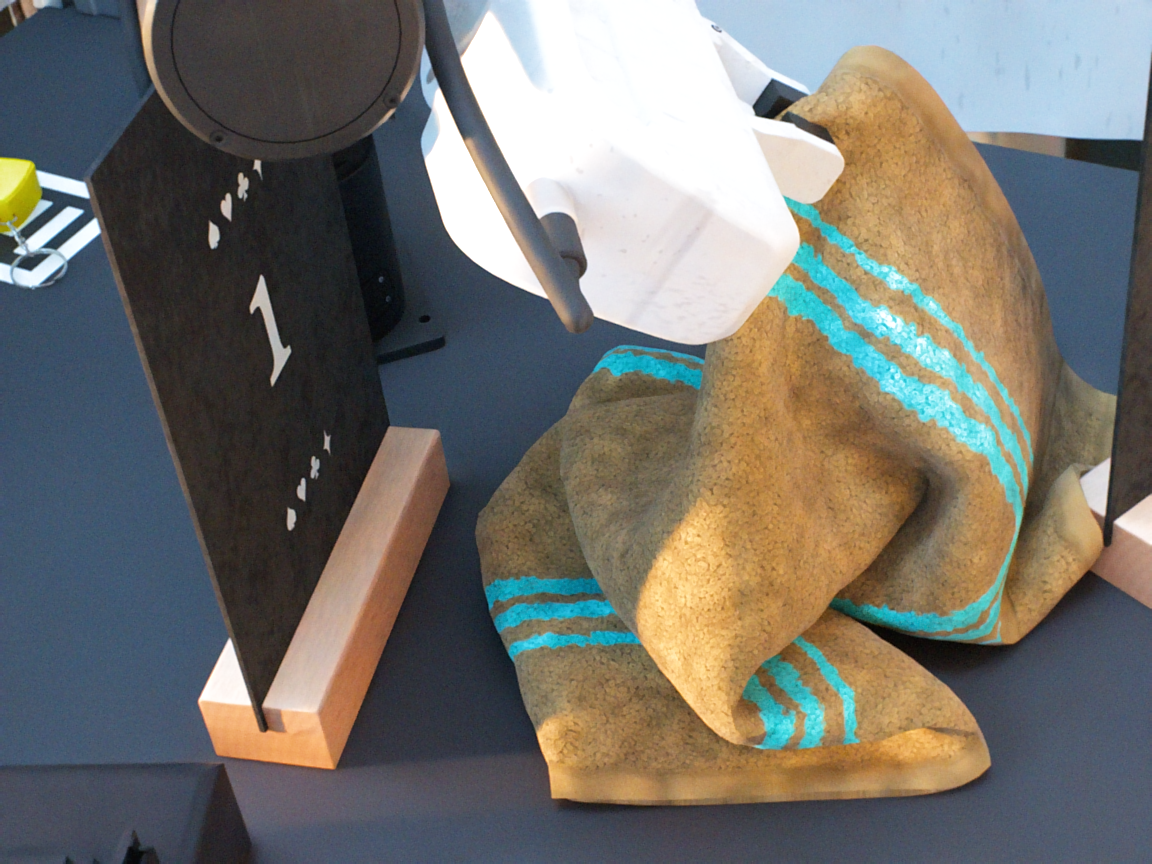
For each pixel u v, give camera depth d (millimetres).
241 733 620
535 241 407
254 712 608
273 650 615
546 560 654
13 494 744
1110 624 633
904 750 596
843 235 555
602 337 779
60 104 974
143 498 734
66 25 1039
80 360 806
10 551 719
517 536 658
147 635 677
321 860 594
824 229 558
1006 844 571
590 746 602
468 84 424
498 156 415
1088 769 589
